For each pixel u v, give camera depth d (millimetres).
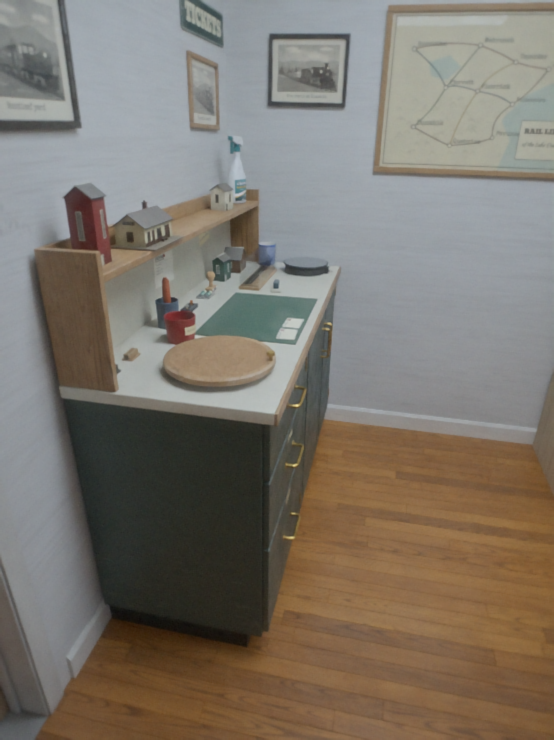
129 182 1451
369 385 2619
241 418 1126
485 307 2324
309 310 1737
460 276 2289
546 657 1501
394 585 1739
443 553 1877
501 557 1862
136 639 1535
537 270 2208
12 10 940
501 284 2265
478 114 2001
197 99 1856
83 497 1359
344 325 2508
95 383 1176
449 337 2420
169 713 1339
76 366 1167
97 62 1232
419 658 1494
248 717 1334
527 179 2066
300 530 1975
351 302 2450
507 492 2206
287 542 1646
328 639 1548
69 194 1057
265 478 1202
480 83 1955
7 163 981
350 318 2485
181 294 1855
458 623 1605
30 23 990
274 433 1193
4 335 1026
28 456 1140
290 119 2159
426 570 1802
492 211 2145
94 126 1251
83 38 1167
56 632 1324
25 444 1126
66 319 1117
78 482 1357
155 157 1592
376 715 1343
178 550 1368
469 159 2076
